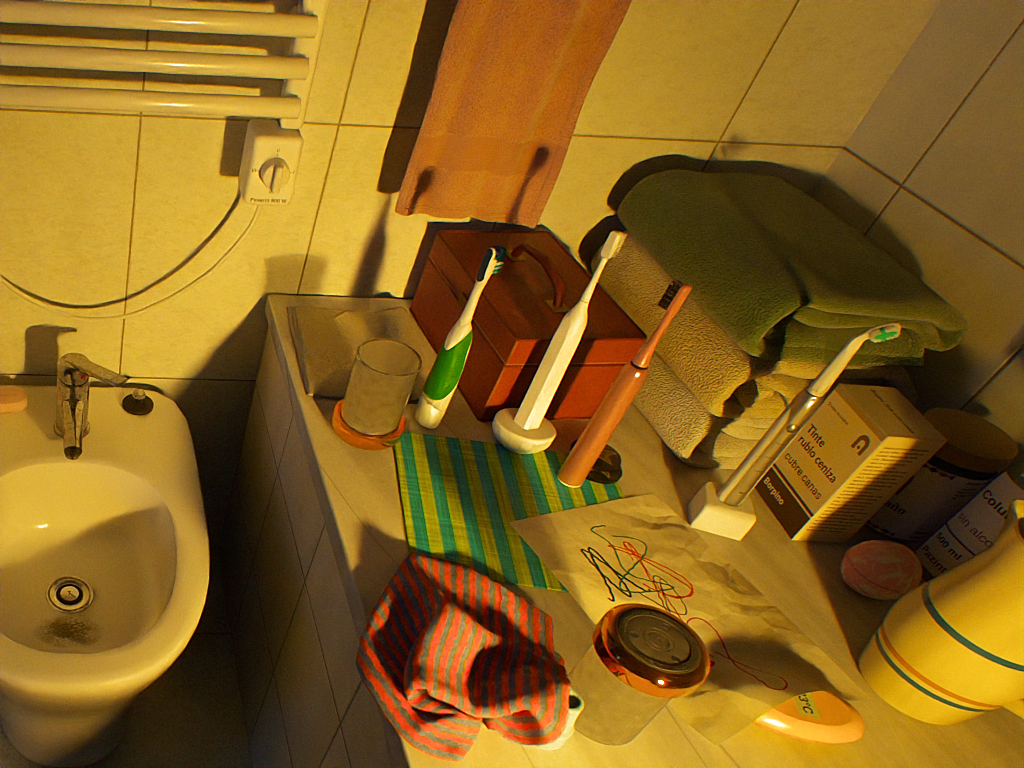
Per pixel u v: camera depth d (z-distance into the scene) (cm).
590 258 121.6
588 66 95.4
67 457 116.4
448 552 89.4
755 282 90.6
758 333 89.1
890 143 104.9
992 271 93.2
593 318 101.0
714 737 75.1
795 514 93.5
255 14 89.4
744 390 94.3
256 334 129.2
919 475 89.7
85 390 118.0
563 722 69.8
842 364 79.8
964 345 95.9
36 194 112.4
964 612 71.7
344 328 117.3
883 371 92.5
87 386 117.9
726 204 100.7
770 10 99.2
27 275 120.9
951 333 90.7
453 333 95.2
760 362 92.0
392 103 105.5
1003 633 69.7
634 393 88.1
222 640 148.9
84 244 117.7
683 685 66.9
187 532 111.5
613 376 102.2
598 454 94.1
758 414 95.9
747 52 102.5
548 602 85.6
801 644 83.6
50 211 114.2
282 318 119.2
